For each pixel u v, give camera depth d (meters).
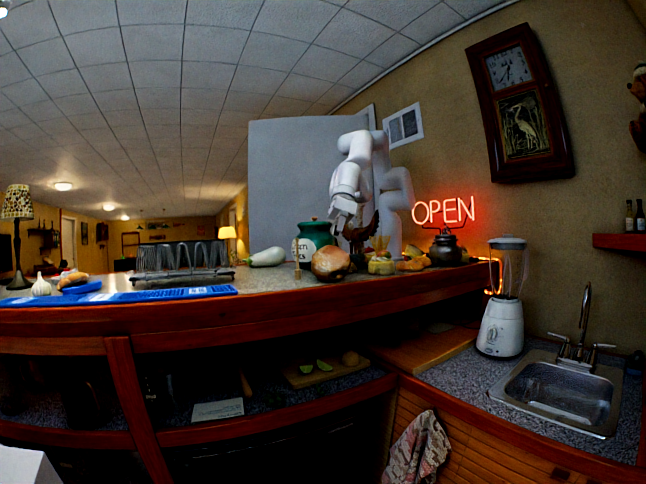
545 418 0.344
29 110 0.982
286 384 0.692
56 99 1.041
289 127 1.639
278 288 0.592
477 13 0.717
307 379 0.689
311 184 1.659
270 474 0.546
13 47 0.410
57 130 1.431
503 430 0.378
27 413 0.325
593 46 0.328
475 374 0.611
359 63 1.321
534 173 0.693
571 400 0.440
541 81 0.570
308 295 0.564
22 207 0.486
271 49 1.174
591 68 0.383
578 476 0.187
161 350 0.439
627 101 0.296
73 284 0.482
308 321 0.570
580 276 0.593
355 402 0.629
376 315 0.651
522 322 0.653
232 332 0.499
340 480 0.648
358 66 1.354
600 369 0.399
